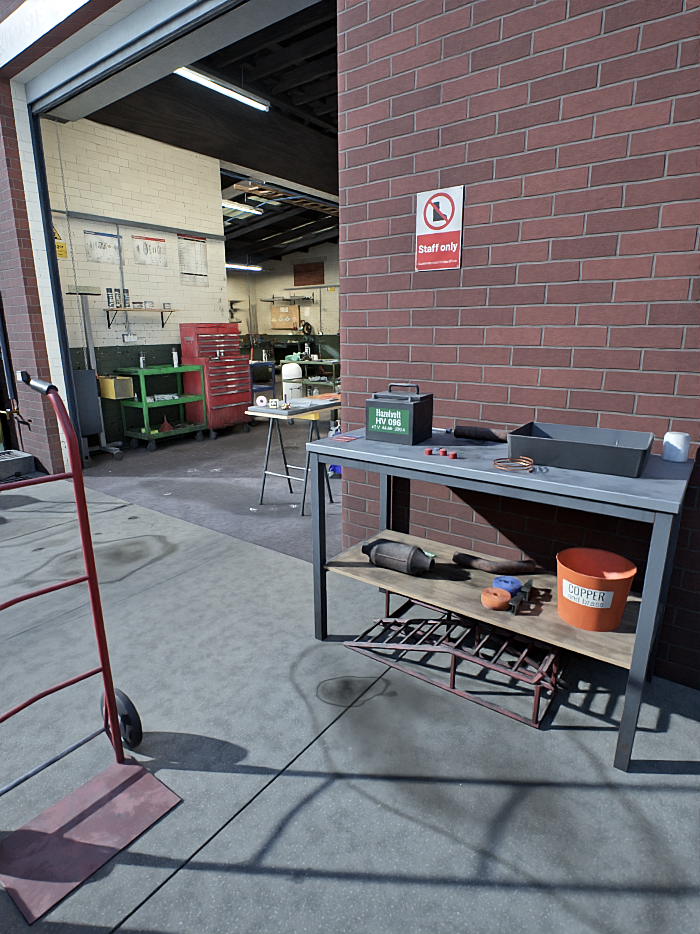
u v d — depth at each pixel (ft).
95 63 11.374
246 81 17.734
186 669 6.563
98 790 4.778
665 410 5.677
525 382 6.531
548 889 3.906
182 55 11.132
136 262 18.243
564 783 4.844
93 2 9.922
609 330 5.838
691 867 4.036
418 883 3.971
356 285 7.705
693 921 3.652
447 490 7.535
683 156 5.095
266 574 9.114
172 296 19.618
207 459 17.243
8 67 12.312
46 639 7.208
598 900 3.818
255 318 51.090
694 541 5.778
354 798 4.722
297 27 14.657
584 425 6.220
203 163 19.788
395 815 4.548
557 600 5.931
